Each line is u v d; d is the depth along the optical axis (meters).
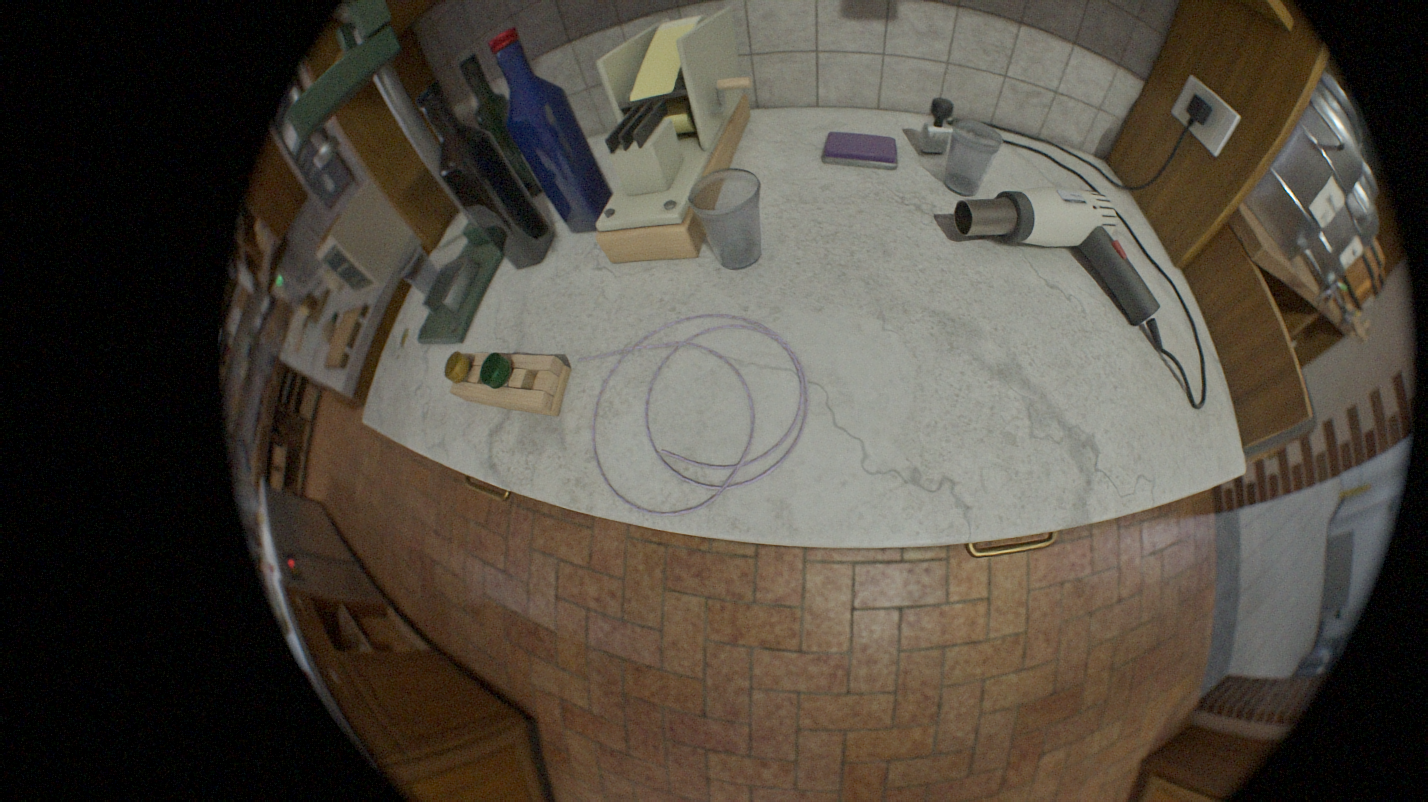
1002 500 0.238
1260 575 0.639
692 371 0.287
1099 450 0.249
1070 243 0.324
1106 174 0.454
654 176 0.292
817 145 0.435
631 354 0.295
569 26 0.293
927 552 0.995
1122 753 0.446
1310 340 0.404
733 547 1.010
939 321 0.307
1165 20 0.174
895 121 0.474
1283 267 0.185
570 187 0.303
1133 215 0.404
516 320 0.317
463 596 0.799
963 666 0.811
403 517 0.894
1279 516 0.754
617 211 0.302
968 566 0.966
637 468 0.251
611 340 0.302
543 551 0.954
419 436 0.249
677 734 0.689
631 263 0.344
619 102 0.275
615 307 0.319
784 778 0.622
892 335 0.300
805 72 0.436
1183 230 0.325
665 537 1.015
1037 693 0.720
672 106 0.309
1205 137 0.221
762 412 0.272
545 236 0.351
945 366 0.287
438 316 0.312
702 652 0.848
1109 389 0.275
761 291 0.322
